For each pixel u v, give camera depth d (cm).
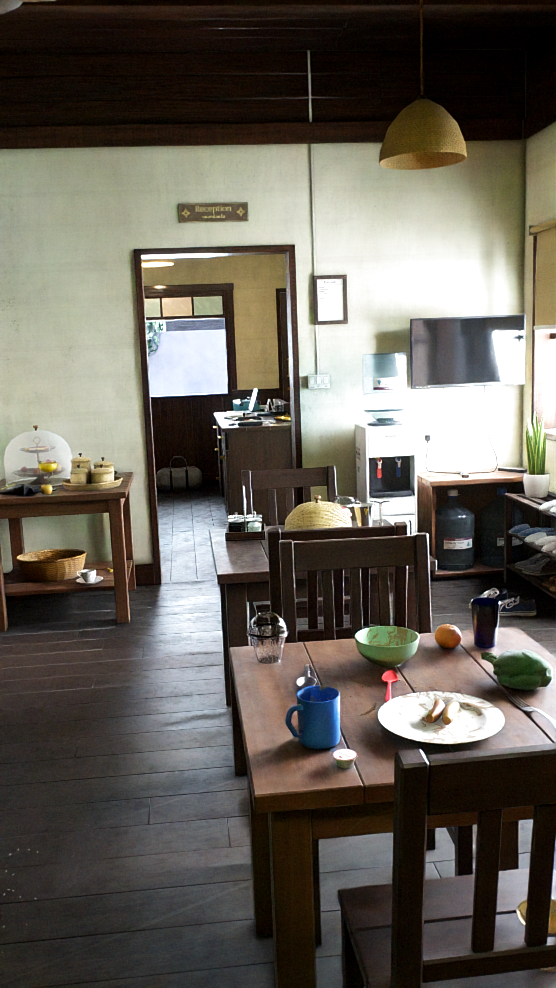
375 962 148.0
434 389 564.2
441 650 212.1
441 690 187.9
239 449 700.4
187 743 335.5
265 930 223.5
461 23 487.3
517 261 556.0
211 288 932.7
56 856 263.3
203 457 961.9
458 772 116.1
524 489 518.1
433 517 538.9
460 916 159.0
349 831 154.0
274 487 393.6
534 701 180.3
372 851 259.4
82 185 521.7
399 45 519.7
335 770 154.5
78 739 342.7
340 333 552.0
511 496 520.6
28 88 509.5
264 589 298.6
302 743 163.7
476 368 547.4
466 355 545.3
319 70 524.4
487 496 576.6
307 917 155.1
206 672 408.7
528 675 184.7
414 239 547.1
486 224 550.2
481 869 121.7
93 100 514.3
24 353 534.2
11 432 541.2
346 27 486.4
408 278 550.7
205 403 952.4
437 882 169.2
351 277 547.0
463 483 532.9
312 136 527.9
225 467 723.5
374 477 541.4
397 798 117.0
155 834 273.2
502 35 509.3
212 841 268.0
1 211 519.5
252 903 237.4
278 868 152.9
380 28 490.1
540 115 513.8
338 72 525.7
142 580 563.6
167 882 248.2
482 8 428.5
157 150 522.8
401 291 551.6
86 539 557.0
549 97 505.8
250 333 945.4
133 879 250.3
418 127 366.6
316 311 546.2
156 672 411.2
